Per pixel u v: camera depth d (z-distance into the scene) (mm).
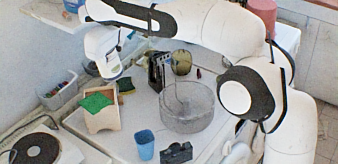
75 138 1276
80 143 1256
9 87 1209
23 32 1178
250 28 656
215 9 688
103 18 793
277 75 667
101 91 1307
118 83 1478
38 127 1237
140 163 1183
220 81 663
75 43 1419
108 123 1272
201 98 1429
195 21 703
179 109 1384
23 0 1128
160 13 713
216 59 1636
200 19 697
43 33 1257
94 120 1250
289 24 2322
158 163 1181
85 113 1222
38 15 1052
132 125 1324
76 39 1415
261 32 669
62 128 1317
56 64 1370
